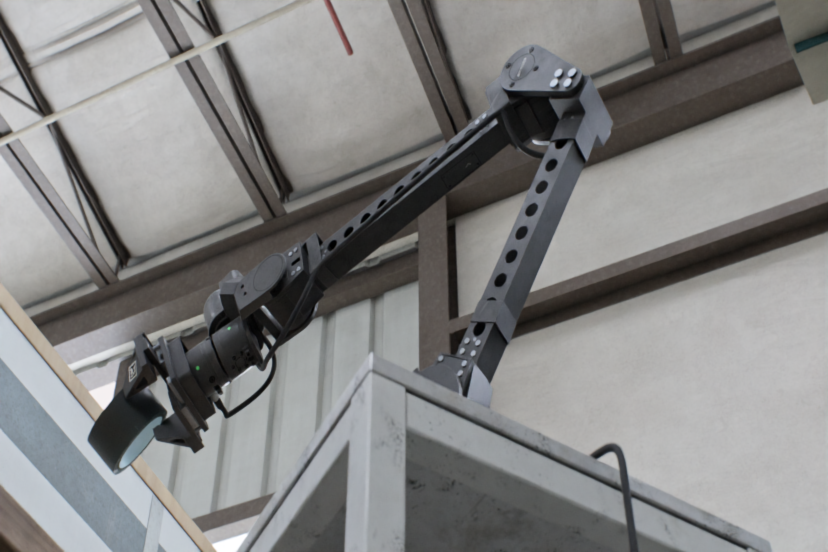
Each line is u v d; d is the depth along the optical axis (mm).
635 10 5706
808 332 4494
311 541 911
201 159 6366
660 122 5415
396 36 5894
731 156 5213
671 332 4789
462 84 6022
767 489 4185
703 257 4919
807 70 2180
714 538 950
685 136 5417
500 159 5789
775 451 4259
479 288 5440
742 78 5253
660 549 915
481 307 1175
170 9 5393
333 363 5933
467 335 1166
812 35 2124
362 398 824
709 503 4256
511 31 5811
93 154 6435
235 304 1423
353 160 6283
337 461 845
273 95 6132
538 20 5762
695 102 5339
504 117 1294
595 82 5934
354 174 6394
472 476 855
